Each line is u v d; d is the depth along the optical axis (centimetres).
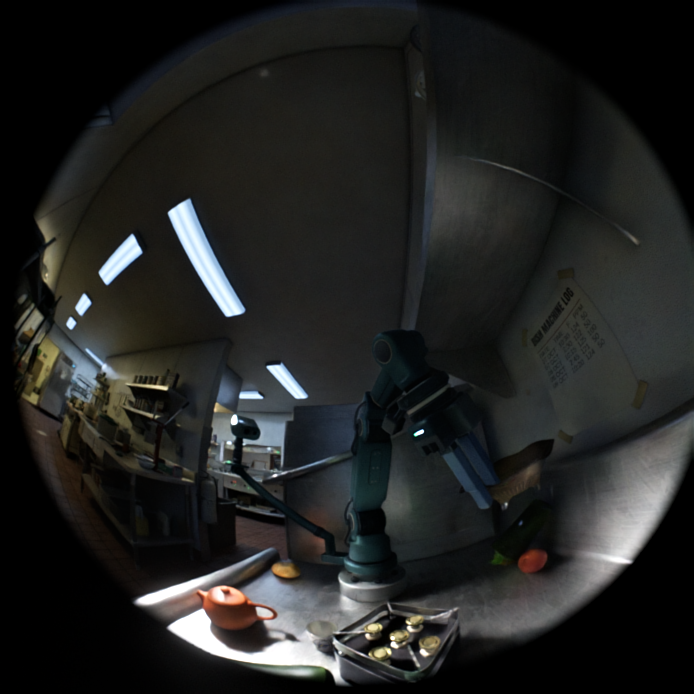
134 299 131.3
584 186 10.8
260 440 390.8
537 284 32.8
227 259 131.3
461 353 54.5
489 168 17.7
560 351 27.6
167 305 153.0
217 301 156.0
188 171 64.5
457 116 11.9
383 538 26.3
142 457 72.9
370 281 166.1
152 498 75.7
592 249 15.2
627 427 8.0
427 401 19.7
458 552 27.6
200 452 124.5
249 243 124.8
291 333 211.8
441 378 20.4
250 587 11.6
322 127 67.6
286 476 45.8
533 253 29.0
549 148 10.7
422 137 62.7
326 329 211.2
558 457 23.5
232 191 89.8
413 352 24.0
